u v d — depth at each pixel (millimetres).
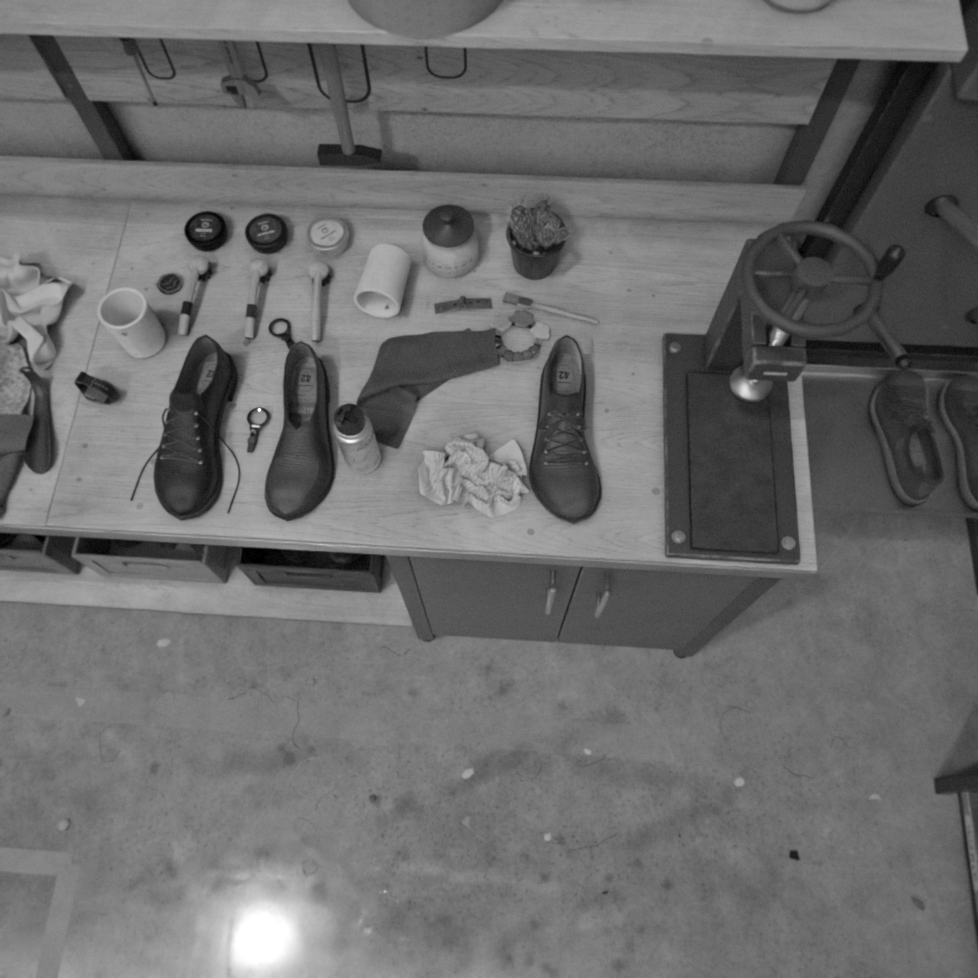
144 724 2138
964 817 1908
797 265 1033
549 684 2149
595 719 2115
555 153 1506
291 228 1579
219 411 1415
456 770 2079
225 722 2135
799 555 1308
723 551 1312
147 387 1464
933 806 2022
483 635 2055
